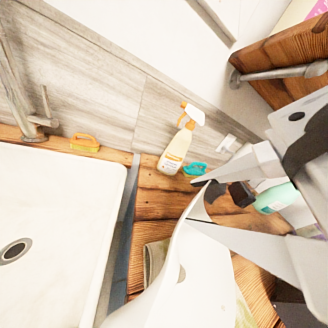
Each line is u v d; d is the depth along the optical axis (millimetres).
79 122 308
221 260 114
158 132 390
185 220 85
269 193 421
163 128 384
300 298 160
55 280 271
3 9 160
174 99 324
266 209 427
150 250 157
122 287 224
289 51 175
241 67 284
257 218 401
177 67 278
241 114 423
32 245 300
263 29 257
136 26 214
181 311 85
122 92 282
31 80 225
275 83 273
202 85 321
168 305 78
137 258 159
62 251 318
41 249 302
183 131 290
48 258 295
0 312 207
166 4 202
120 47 224
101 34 211
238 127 454
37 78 226
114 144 384
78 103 276
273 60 209
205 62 283
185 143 307
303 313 149
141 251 169
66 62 220
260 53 210
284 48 175
